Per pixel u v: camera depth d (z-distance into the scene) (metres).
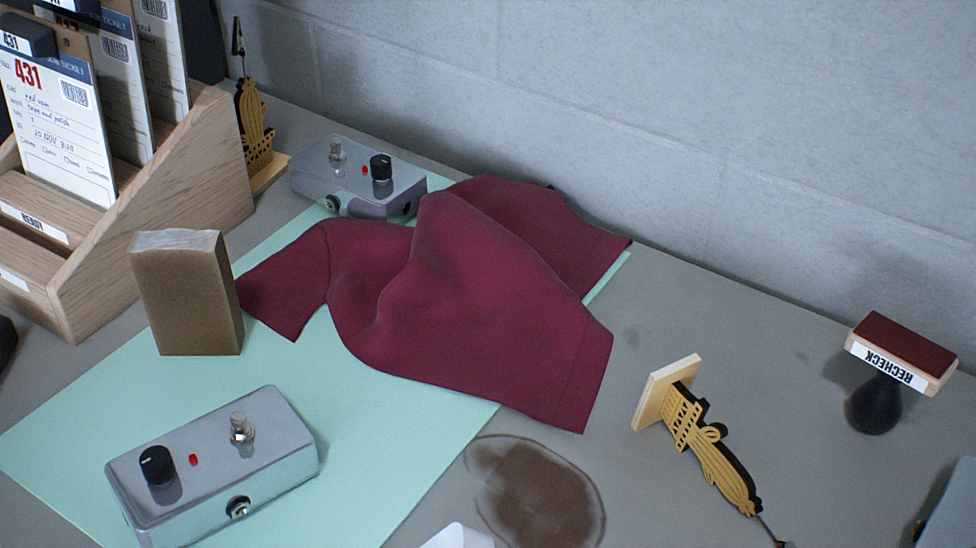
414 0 0.767
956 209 0.603
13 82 0.663
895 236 0.639
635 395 0.635
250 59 0.934
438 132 0.839
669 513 0.564
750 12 0.608
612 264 0.734
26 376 0.642
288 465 0.551
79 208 0.676
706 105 0.665
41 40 0.602
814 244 0.679
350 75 0.863
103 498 0.564
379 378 0.640
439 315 0.680
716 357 0.663
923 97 0.575
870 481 0.583
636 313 0.697
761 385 0.643
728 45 0.630
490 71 0.763
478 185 0.786
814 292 0.703
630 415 0.622
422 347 0.660
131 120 0.675
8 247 0.667
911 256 0.640
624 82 0.694
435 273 0.679
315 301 0.694
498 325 0.672
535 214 0.757
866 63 0.583
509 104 0.771
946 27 0.544
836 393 0.639
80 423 0.608
